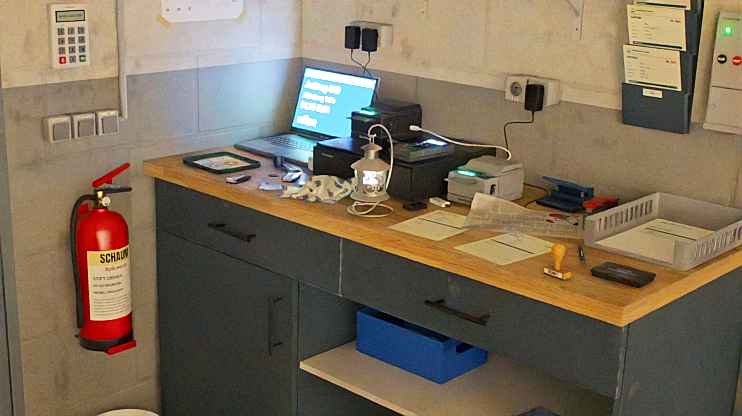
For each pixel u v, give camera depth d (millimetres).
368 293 2480
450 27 2933
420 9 2997
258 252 2742
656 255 2259
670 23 2404
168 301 3082
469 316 2217
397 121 2839
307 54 3358
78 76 2791
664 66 2436
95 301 2815
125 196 2986
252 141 3191
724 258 2273
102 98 2860
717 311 2331
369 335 2771
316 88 3262
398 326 2693
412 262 2361
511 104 2838
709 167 2473
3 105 2650
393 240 2347
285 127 3395
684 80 2438
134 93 2934
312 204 2589
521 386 2644
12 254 2757
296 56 3365
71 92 2785
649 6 2452
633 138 2599
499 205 2581
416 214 2531
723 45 2341
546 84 2685
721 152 2445
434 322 2348
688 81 2436
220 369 2962
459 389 2616
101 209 2798
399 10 3053
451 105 2984
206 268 2918
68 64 2731
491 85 2872
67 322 2932
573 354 2098
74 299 2932
